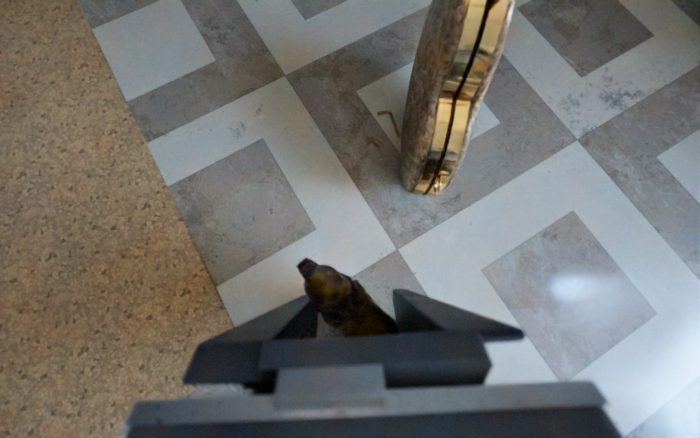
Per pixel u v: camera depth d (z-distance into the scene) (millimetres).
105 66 260
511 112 255
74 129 244
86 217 226
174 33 273
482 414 55
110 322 207
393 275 220
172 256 219
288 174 239
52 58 262
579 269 222
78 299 211
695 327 212
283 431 54
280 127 250
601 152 246
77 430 191
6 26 270
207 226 228
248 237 226
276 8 281
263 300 215
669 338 210
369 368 59
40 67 259
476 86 144
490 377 203
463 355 60
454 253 224
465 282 219
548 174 241
